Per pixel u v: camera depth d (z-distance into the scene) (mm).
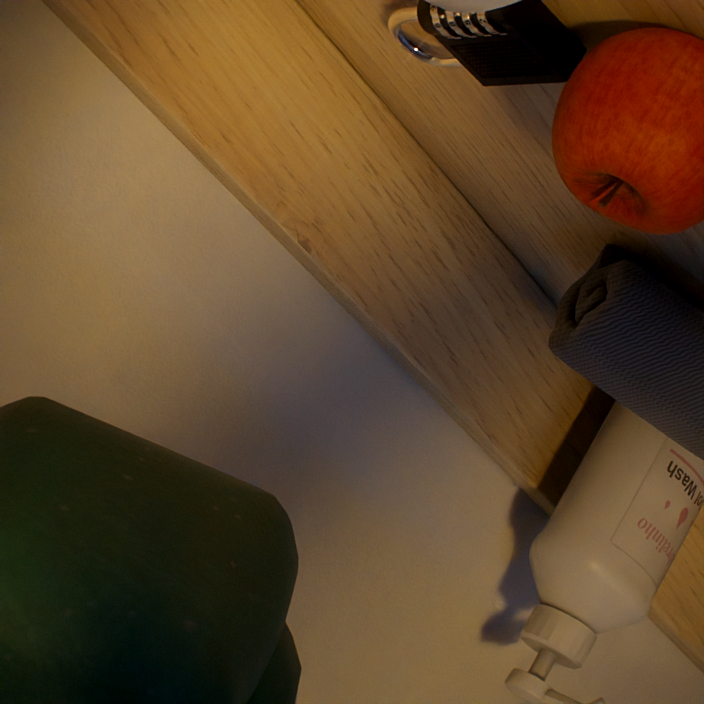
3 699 71
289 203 725
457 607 866
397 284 774
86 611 71
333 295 766
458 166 769
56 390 688
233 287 737
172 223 711
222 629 72
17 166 658
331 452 791
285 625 83
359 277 758
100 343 698
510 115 701
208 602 73
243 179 707
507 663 899
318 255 741
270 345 756
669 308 719
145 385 716
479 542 868
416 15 642
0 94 647
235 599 74
